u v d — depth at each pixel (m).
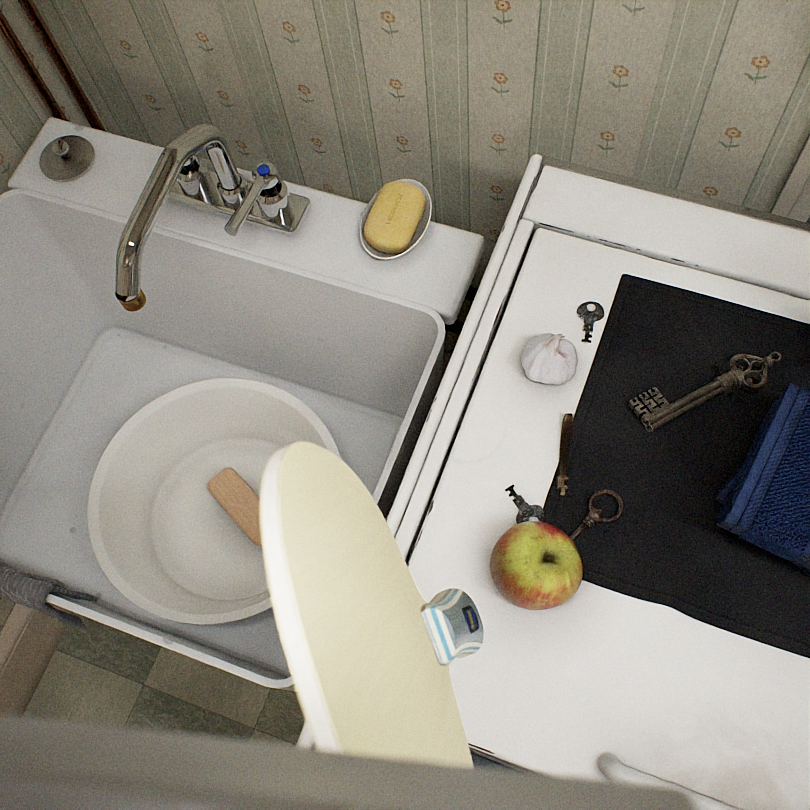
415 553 0.822
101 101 1.388
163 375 1.368
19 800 0.098
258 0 1.069
